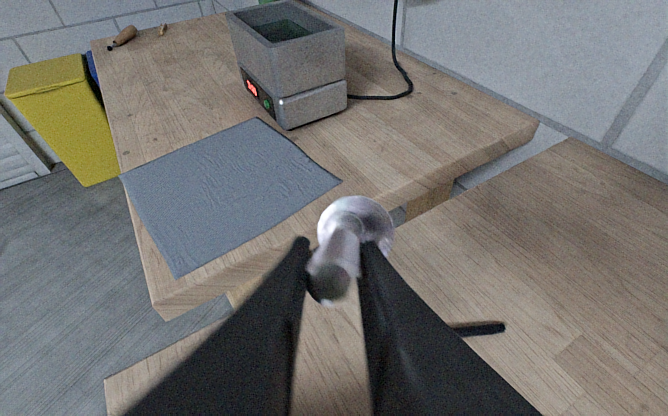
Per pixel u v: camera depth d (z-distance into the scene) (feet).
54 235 5.362
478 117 1.798
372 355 0.208
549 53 1.599
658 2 1.214
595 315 1.021
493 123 1.753
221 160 1.635
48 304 4.505
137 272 4.797
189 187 1.508
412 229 1.286
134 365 0.981
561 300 1.060
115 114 1.996
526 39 1.665
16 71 5.322
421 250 1.217
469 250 1.207
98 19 5.720
